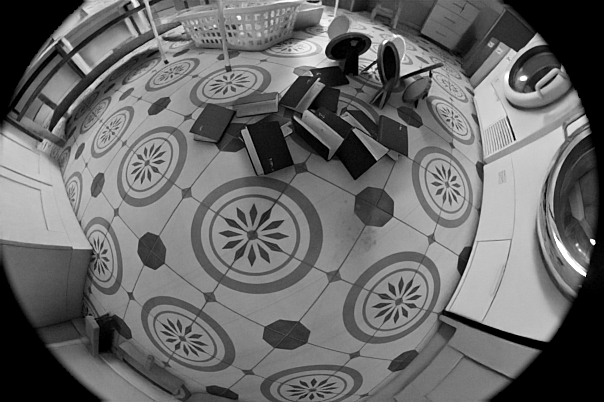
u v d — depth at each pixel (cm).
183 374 22.5
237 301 32.3
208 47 59.1
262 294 33.1
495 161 36.7
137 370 18.1
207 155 41.4
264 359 27.6
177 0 31.3
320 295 33.5
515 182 25.7
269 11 35.9
